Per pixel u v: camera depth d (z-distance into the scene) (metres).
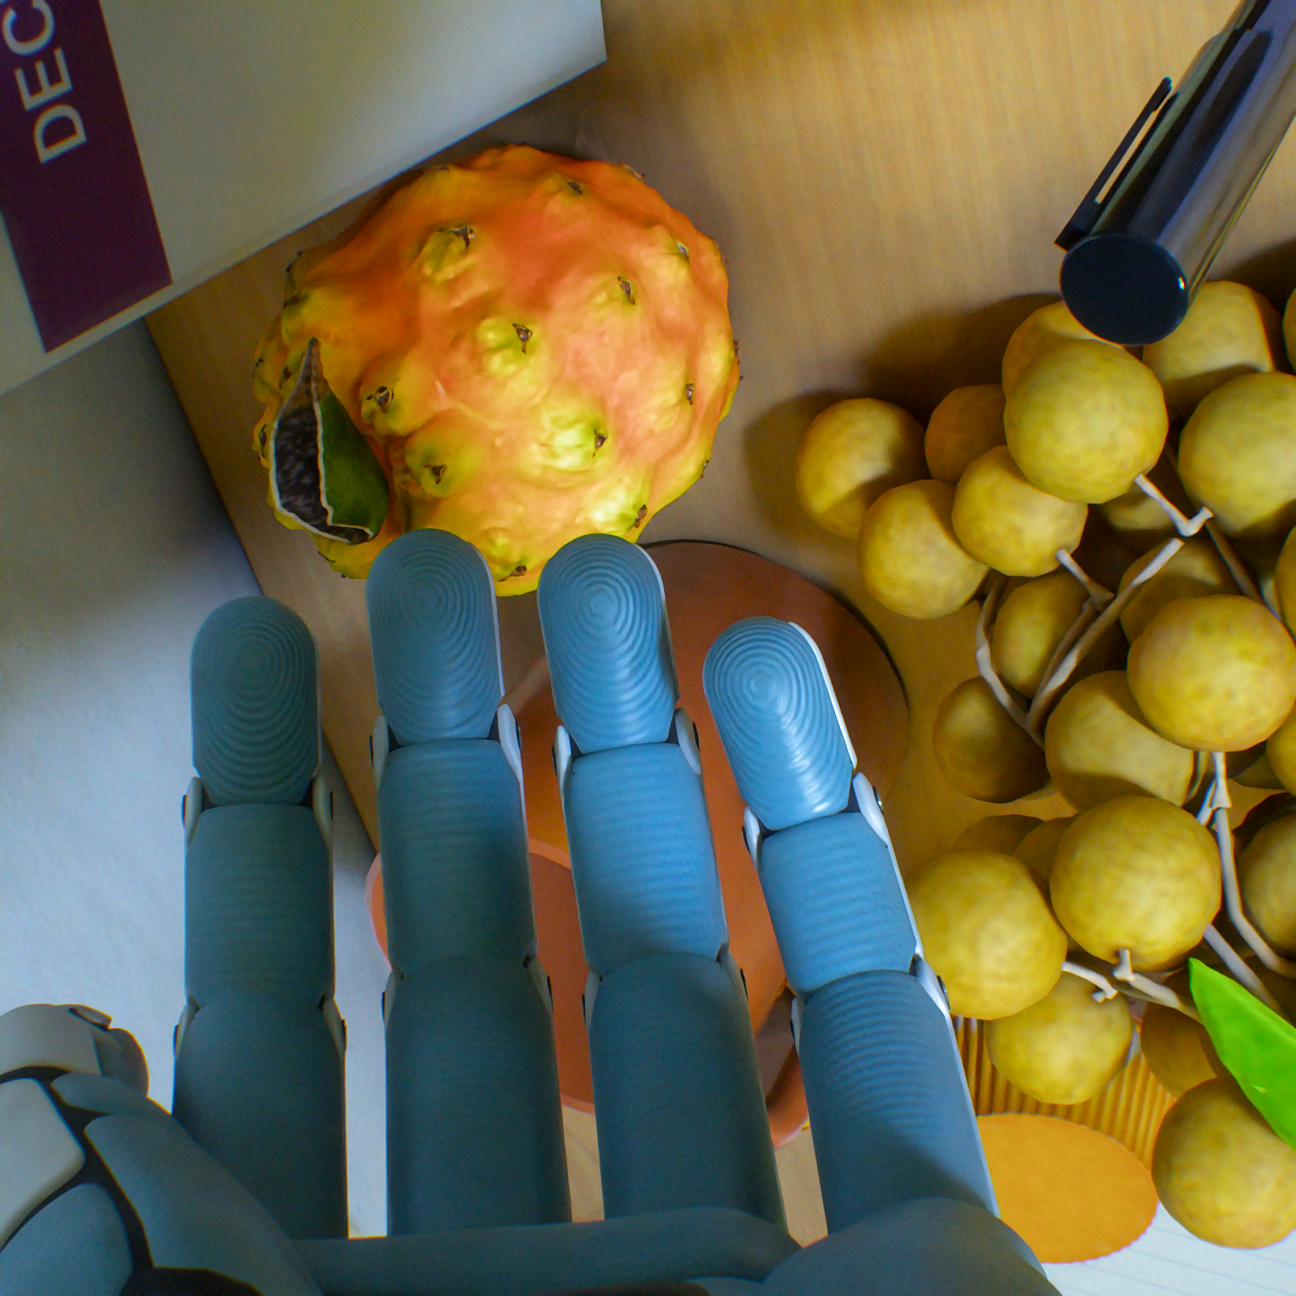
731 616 0.437
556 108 0.405
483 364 0.344
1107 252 0.195
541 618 0.230
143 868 0.519
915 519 0.375
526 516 0.359
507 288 0.349
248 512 0.524
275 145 0.341
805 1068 0.203
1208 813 0.352
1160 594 0.346
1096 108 0.354
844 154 0.382
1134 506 0.361
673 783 0.226
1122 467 0.337
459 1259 0.170
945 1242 0.146
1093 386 0.334
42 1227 0.136
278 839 0.225
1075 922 0.324
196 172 0.331
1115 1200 0.455
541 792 0.400
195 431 0.514
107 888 0.509
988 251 0.382
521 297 0.351
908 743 0.465
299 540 0.522
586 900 0.225
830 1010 0.204
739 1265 0.168
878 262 0.394
